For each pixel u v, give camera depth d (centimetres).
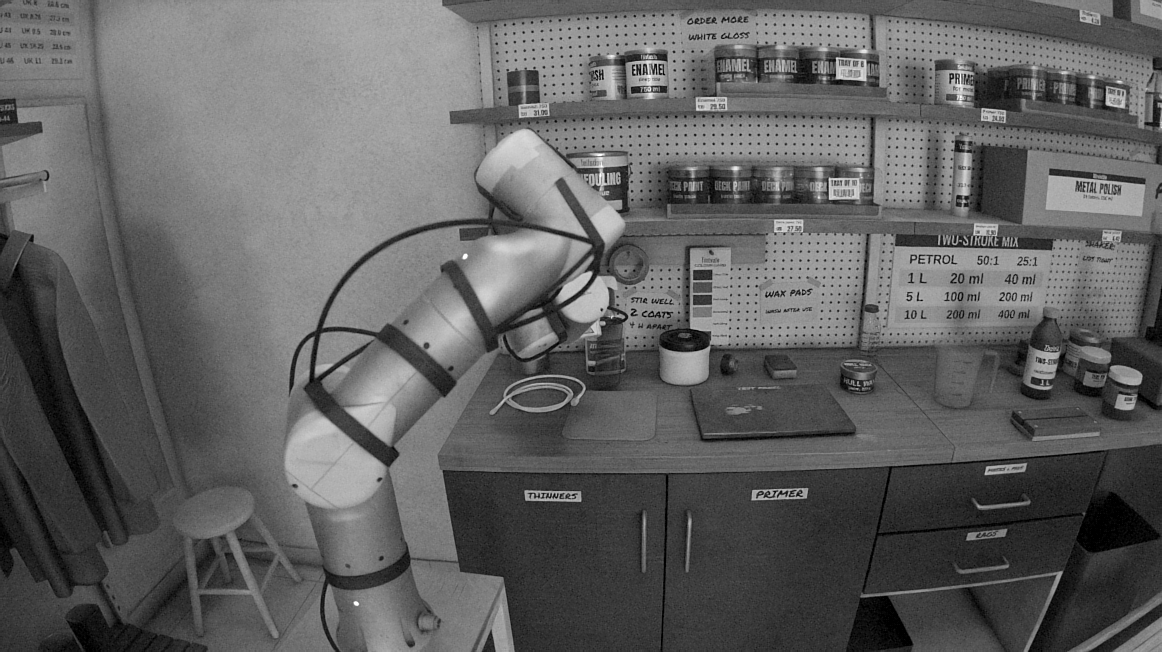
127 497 125.2
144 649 160.4
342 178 171.0
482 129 162.3
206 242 182.2
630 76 134.2
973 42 139.0
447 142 164.9
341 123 165.5
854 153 154.0
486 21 149.6
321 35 157.1
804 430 123.2
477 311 66.6
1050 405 126.1
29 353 113.4
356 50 157.9
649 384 155.5
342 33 156.5
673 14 147.1
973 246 157.7
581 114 132.4
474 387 189.4
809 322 171.3
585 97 156.9
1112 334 160.6
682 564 130.2
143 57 162.5
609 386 155.6
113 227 181.1
